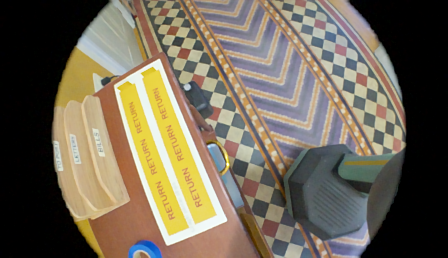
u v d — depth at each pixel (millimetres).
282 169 1048
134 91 322
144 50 1325
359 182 636
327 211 745
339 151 806
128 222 279
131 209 282
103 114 324
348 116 1066
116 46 858
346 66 1136
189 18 1338
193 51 1272
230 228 262
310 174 787
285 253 957
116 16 1031
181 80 1234
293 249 955
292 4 1281
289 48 1196
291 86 1141
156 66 329
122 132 311
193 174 281
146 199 283
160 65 328
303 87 1132
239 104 1152
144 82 323
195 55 1263
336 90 1106
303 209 774
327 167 784
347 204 741
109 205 266
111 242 274
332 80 1122
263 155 1076
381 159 501
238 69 1201
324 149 846
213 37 1274
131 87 325
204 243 261
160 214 274
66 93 379
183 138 294
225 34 1269
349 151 790
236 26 1274
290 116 1104
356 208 730
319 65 1151
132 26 1368
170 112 306
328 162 787
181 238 265
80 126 281
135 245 252
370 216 88
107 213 285
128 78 331
